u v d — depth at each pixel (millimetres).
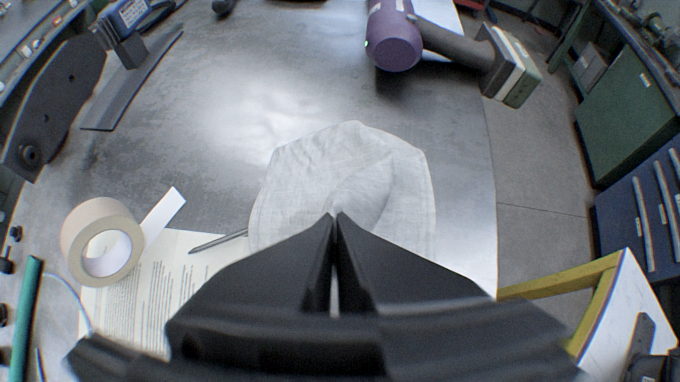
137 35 323
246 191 256
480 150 275
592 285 318
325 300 71
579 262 1006
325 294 70
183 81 332
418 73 327
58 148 287
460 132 285
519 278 1005
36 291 187
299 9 406
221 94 315
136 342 184
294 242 69
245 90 315
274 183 246
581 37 1590
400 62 283
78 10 866
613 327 200
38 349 149
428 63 337
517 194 1184
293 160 253
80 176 268
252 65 337
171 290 211
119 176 266
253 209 229
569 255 1028
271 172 257
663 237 500
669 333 162
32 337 154
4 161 133
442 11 412
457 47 301
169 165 270
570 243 1056
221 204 250
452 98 308
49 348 155
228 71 334
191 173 265
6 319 151
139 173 267
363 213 138
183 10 450
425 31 299
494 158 1274
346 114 295
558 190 1190
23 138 159
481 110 301
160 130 294
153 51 371
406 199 244
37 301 181
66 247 136
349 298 61
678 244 400
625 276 229
